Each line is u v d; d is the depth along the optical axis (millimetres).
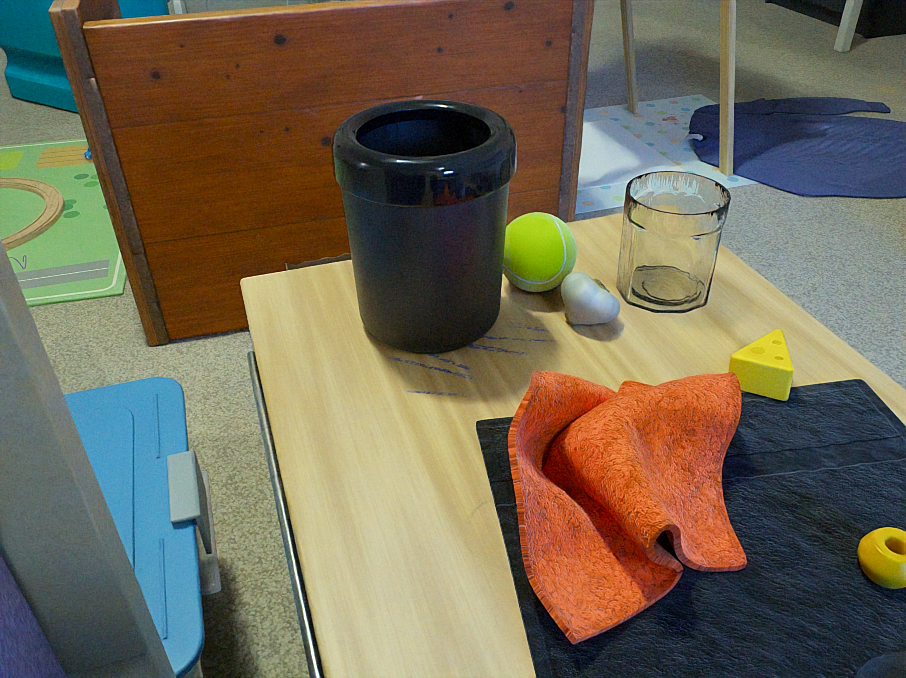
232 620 959
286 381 572
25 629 402
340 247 1409
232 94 1207
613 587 412
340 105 1263
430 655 393
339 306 651
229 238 1340
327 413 543
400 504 474
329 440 521
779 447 504
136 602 482
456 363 587
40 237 1752
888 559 405
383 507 473
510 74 1312
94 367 1374
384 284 555
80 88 1143
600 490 416
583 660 385
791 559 433
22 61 2458
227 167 1269
